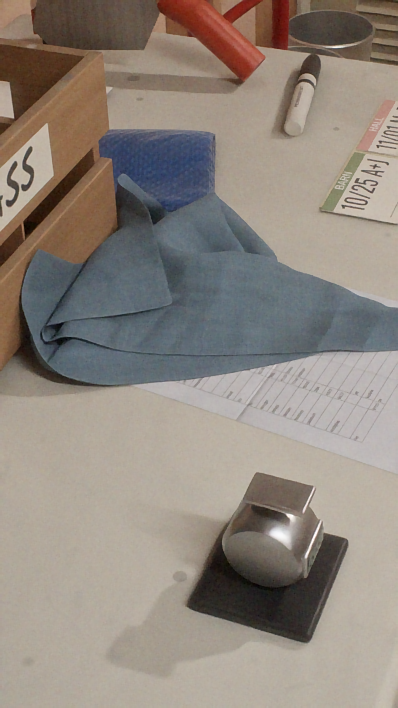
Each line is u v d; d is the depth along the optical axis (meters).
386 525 0.688
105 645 0.627
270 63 1.176
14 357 0.821
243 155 1.033
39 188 0.784
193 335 0.824
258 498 0.612
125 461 0.737
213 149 1.039
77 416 0.771
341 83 1.137
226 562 0.659
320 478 0.720
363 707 0.592
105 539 0.686
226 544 0.631
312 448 0.741
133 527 0.693
